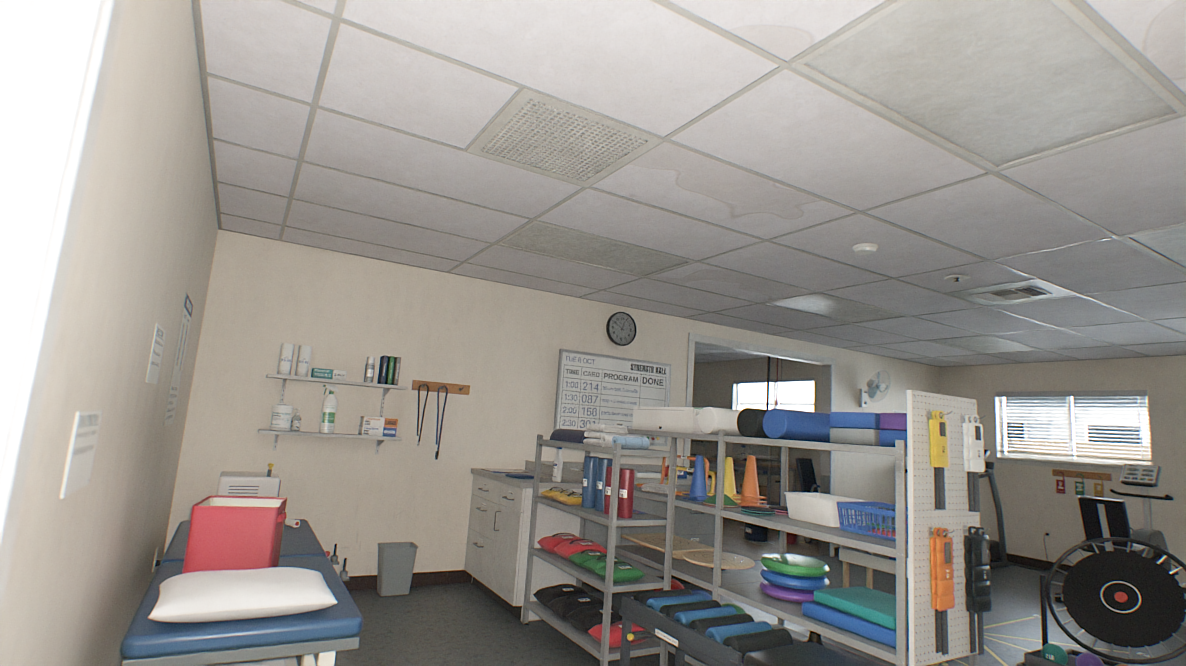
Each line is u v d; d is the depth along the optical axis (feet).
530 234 12.112
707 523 16.986
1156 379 20.468
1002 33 5.338
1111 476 21.168
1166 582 11.054
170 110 5.499
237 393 13.115
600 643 10.376
